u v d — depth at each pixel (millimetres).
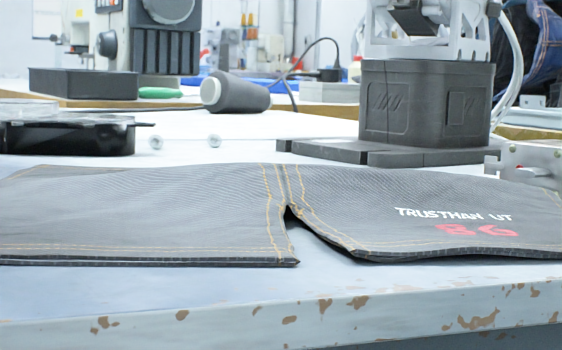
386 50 661
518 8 1375
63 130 586
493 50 1404
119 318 225
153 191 380
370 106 678
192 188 372
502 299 275
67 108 1169
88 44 1818
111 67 1490
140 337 228
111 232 313
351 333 254
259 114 1200
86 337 223
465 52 647
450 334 283
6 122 581
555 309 284
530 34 1407
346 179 383
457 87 647
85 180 396
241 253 287
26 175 458
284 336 245
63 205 361
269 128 931
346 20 9091
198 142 730
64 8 1824
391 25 697
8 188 392
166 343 232
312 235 340
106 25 1509
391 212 368
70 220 327
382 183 386
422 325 264
